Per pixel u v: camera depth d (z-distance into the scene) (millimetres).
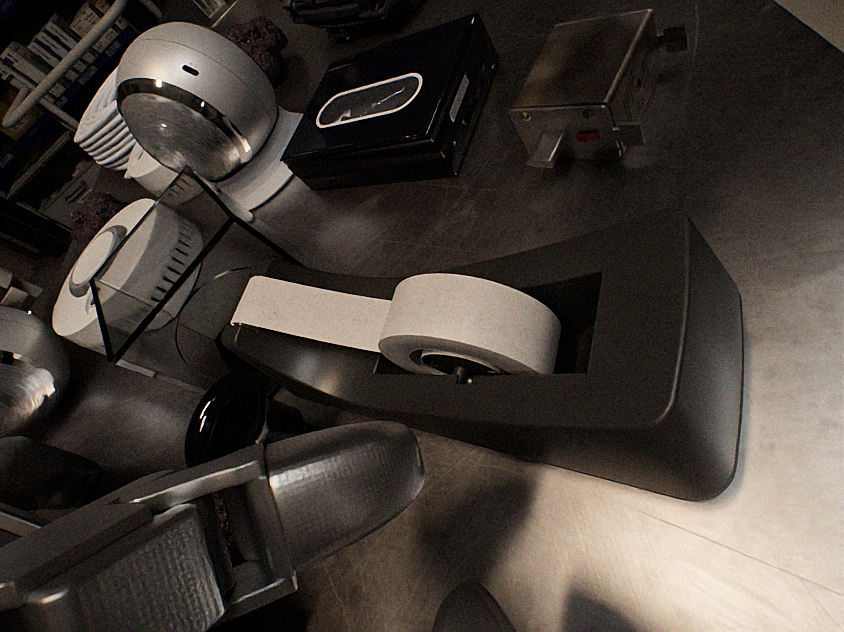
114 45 2177
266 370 177
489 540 156
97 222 399
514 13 284
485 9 303
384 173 264
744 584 119
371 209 271
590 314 139
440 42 252
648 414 89
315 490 90
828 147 155
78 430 333
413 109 237
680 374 88
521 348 125
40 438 358
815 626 109
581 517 145
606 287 111
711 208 167
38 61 2207
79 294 329
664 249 102
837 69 165
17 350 318
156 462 269
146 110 283
